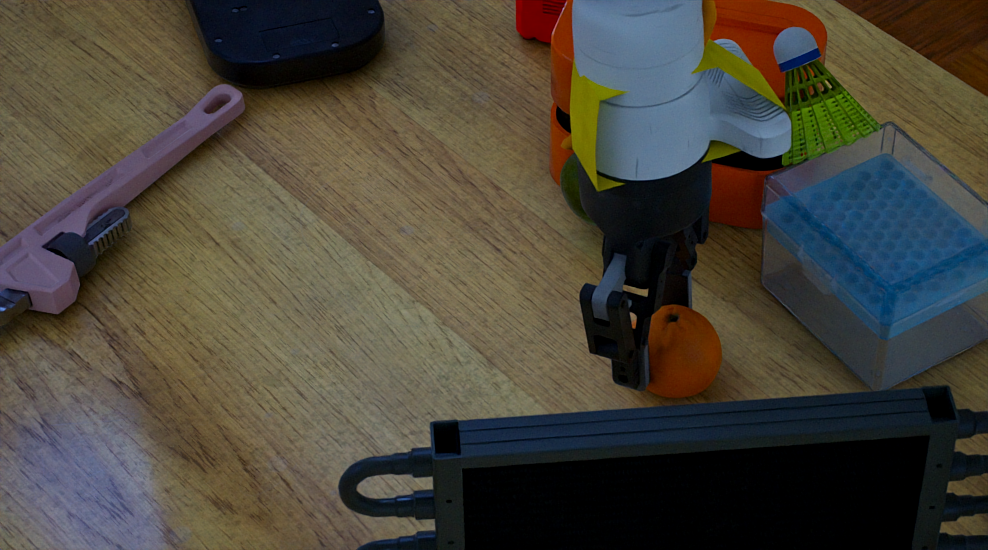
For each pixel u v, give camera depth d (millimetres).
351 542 1348
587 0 1234
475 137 1603
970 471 1186
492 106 1626
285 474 1386
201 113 1602
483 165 1582
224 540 1351
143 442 1407
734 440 1145
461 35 1684
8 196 1569
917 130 1599
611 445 1142
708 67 1255
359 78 1651
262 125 1617
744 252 1515
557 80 1507
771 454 1161
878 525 1208
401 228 1538
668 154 1275
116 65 1668
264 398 1431
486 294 1492
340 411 1422
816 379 1433
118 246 1531
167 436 1410
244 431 1412
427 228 1538
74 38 1691
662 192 1292
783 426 1148
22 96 1645
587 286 1321
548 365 1446
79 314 1487
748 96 1300
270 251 1525
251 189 1569
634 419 1155
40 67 1668
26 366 1454
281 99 1637
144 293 1499
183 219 1549
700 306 1480
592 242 1525
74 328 1478
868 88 1632
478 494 1161
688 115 1267
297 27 1648
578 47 1253
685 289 1423
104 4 1719
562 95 1509
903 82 1636
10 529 1360
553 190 1562
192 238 1536
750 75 1296
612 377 1406
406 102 1631
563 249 1521
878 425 1148
